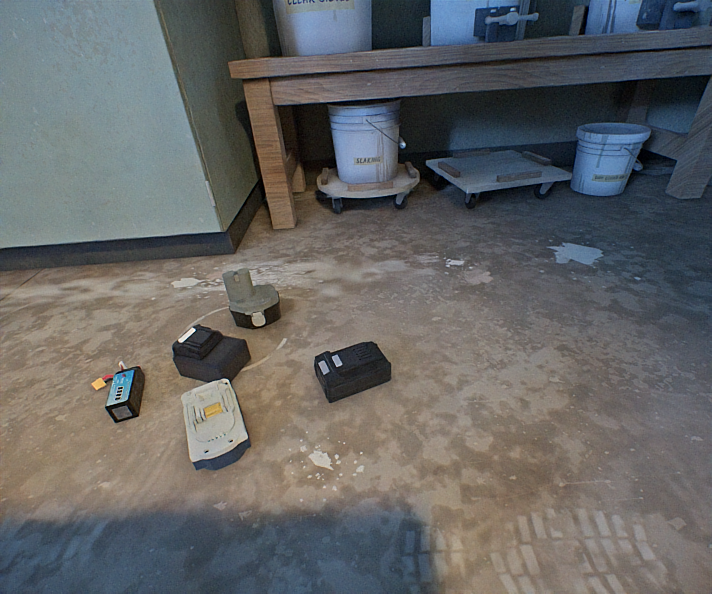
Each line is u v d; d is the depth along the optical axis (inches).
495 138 59.26
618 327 27.96
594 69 39.20
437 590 15.25
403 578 15.67
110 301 35.36
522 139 59.54
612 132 47.24
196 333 26.15
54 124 31.67
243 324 30.35
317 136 57.89
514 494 18.26
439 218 47.12
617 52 38.44
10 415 24.39
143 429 22.82
